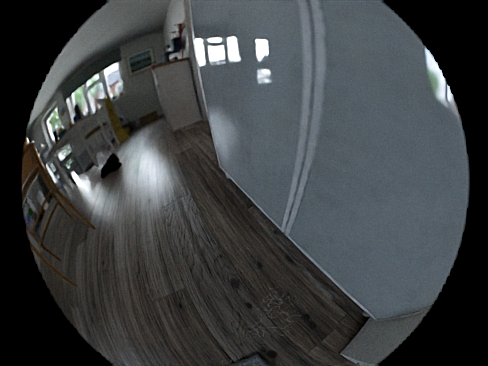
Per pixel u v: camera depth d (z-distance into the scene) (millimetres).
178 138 1152
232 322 224
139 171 807
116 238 408
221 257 372
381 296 94
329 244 200
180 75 1065
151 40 1425
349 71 72
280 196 281
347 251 164
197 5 132
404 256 67
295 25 75
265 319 225
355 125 97
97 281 224
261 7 77
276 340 173
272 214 354
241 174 416
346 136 112
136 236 426
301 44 90
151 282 295
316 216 206
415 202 56
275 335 185
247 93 212
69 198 693
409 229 64
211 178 657
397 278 71
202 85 355
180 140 1103
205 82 329
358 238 139
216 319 230
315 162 165
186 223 473
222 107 317
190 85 1196
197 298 275
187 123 1436
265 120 212
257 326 212
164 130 1487
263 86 174
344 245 167
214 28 164
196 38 234
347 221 151
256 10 85
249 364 113
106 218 493
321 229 206
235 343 174
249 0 74
